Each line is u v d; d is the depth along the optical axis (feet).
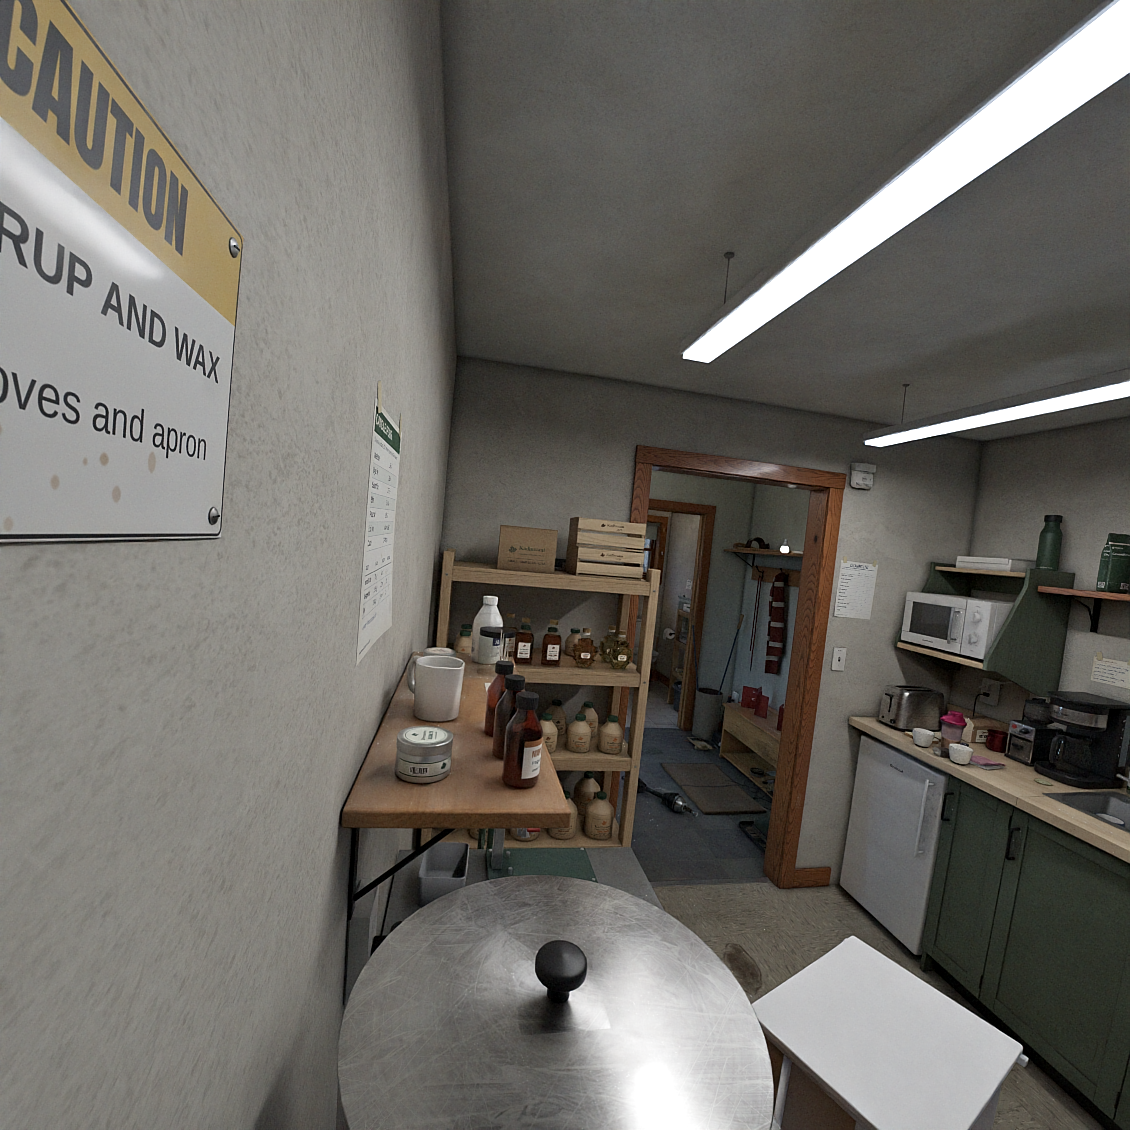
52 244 0.377
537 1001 1.115
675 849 9.402
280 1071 1.184
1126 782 6.265
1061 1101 5.110
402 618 3.135
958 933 6.393
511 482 7.302
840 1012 3.169
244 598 0.811
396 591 2.735
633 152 3.090
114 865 0.525
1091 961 4.981
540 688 7.578
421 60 1.934
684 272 4.402
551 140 3.056
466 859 3.813
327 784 1.487
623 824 6.547
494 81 2.672
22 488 0.374
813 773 8.493
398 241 1.858
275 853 1.057
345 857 1.855
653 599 6.369
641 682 6.415
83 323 0.418
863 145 2.840
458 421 7.118
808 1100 2.853
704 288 4.637
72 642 0.446
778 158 3.013
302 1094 1.416
